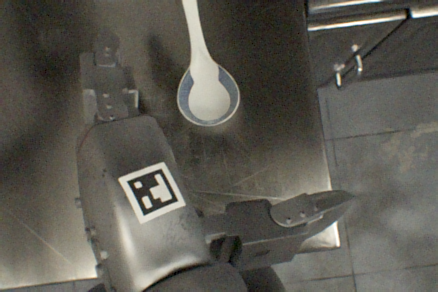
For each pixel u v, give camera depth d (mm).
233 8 336
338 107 1160
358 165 1144
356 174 1142
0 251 321
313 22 583
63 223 322
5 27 338
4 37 337
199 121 304
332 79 919
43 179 326
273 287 505
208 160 325
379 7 525
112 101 182
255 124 327
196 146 326
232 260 186
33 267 320
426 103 1158
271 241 175
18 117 331
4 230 323
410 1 520
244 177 323
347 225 1130
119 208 145
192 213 158
